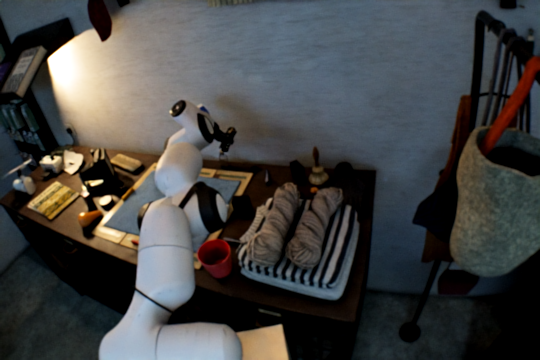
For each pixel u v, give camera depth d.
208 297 0.983
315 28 1.097
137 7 1.379
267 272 0.863
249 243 0.850
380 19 0.978
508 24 0.775
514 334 0.603
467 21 0.842
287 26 1.139
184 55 1.403
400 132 1.140
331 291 0.770
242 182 1.369
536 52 0.758
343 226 0.898
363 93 1.135
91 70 1.730
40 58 1.486
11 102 2.210
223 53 1.314
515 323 0.638
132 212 1.351
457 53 0.906
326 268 0.789
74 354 1.668
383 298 1.599
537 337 0.540
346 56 1.097
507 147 0.468
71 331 1.841
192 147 0.852
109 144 2.016
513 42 0.418
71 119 2.082
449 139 1.056
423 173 1.174
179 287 0.510
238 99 1.398
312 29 1.103
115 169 1.724
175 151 0.801
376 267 1.560
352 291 0.797
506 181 0.388
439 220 0.707
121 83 1.672
